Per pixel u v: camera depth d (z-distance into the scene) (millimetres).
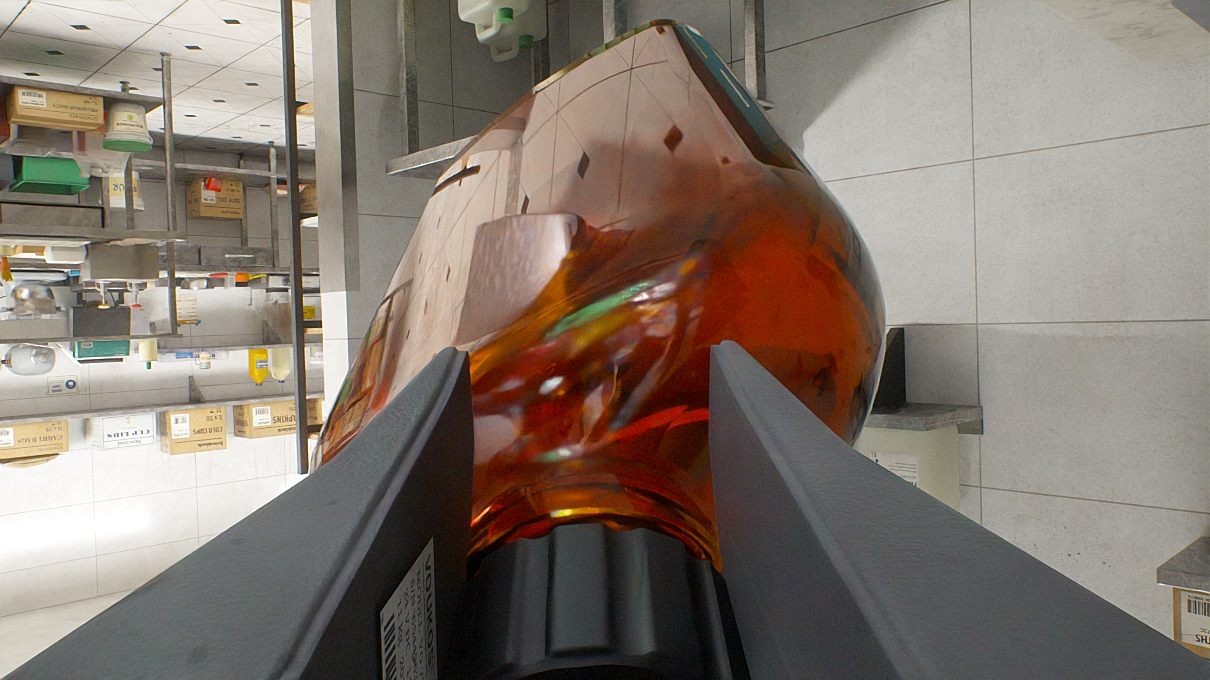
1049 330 1841
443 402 82
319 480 67
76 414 5560
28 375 5368
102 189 5413
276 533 60
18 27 3729
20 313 5188
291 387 6827
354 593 56
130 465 6048
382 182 2622
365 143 2585
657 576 82
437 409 81
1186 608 1470
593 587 79
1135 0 1250
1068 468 1823
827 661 58
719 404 92
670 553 86
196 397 6251
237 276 5981
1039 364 1858
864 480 65
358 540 60
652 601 79
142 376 6104
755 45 2232
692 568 88
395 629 64
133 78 4526
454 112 2797
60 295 5771
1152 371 1709
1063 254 1817
